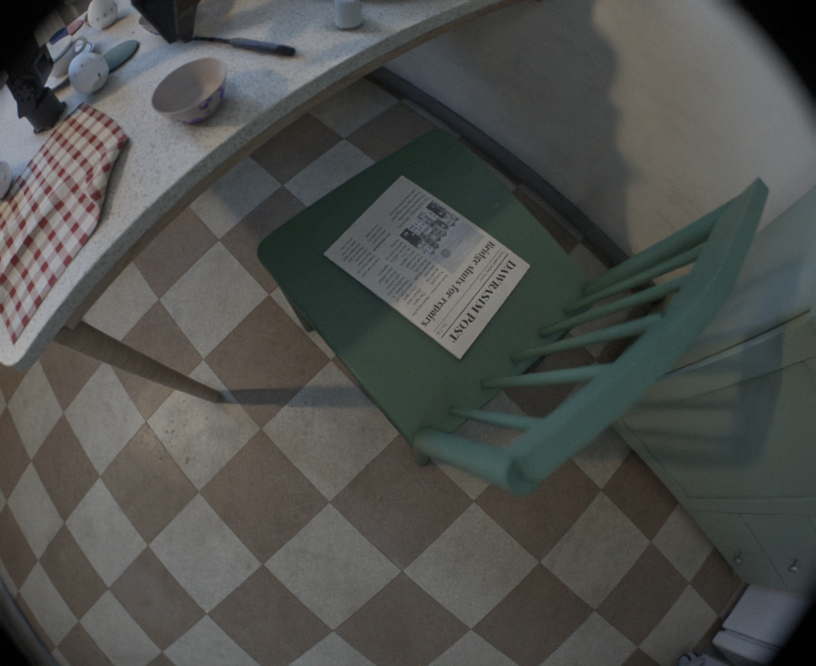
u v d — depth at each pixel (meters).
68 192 0.417
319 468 1.077
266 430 1.096
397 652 0.962
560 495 1.067
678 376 0.672
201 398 1.020
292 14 0.494
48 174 0.427
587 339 0.451
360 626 0.979
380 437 1.098
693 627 0.951
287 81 0.454
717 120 0.602
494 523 1.051
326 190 1.260
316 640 0.965
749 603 0.869
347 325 0.690
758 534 0.709
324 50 0.469
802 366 0.399
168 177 0.420
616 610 0.983
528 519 1.053
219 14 0.502
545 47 0.809
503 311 0.700
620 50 0.663
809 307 0.354
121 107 0.453
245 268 1.198
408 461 1.086
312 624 0.977
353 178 0.753
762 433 0.552
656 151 0.806
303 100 0.475
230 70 0.462
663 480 0.990
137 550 1.000
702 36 0.477
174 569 0.995
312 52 0.468
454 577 1.016
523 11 0.756
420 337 0.687
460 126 1.285
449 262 0.713
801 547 0.559
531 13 0.746
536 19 0.752
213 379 1.123
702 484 0.840
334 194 0.745
